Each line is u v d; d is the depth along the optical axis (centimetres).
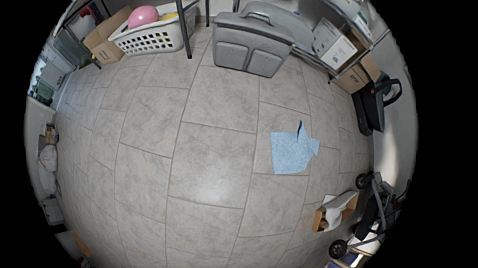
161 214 38.4
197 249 34.6
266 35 31.5
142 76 53.7
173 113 49.2
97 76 54.3
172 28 39.3
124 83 52.4
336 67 46.2
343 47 28.6
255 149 47.5
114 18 27.2
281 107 52.6
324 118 53.5
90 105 48.0
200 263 31.6
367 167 47.1
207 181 43.5
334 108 56.4
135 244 30.5
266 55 39.9
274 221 39.7
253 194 42.9
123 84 52.2
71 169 34.0
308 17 39.2
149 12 29.5
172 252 32.6
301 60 64.2
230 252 34.8
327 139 50.4
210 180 43.7
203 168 44.6
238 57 44.8
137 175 41.8
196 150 46.1
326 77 63.5
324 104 56.0
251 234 38.0
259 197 42.6
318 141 47.9
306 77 59.9
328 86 61.0
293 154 47.0
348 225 32.9
